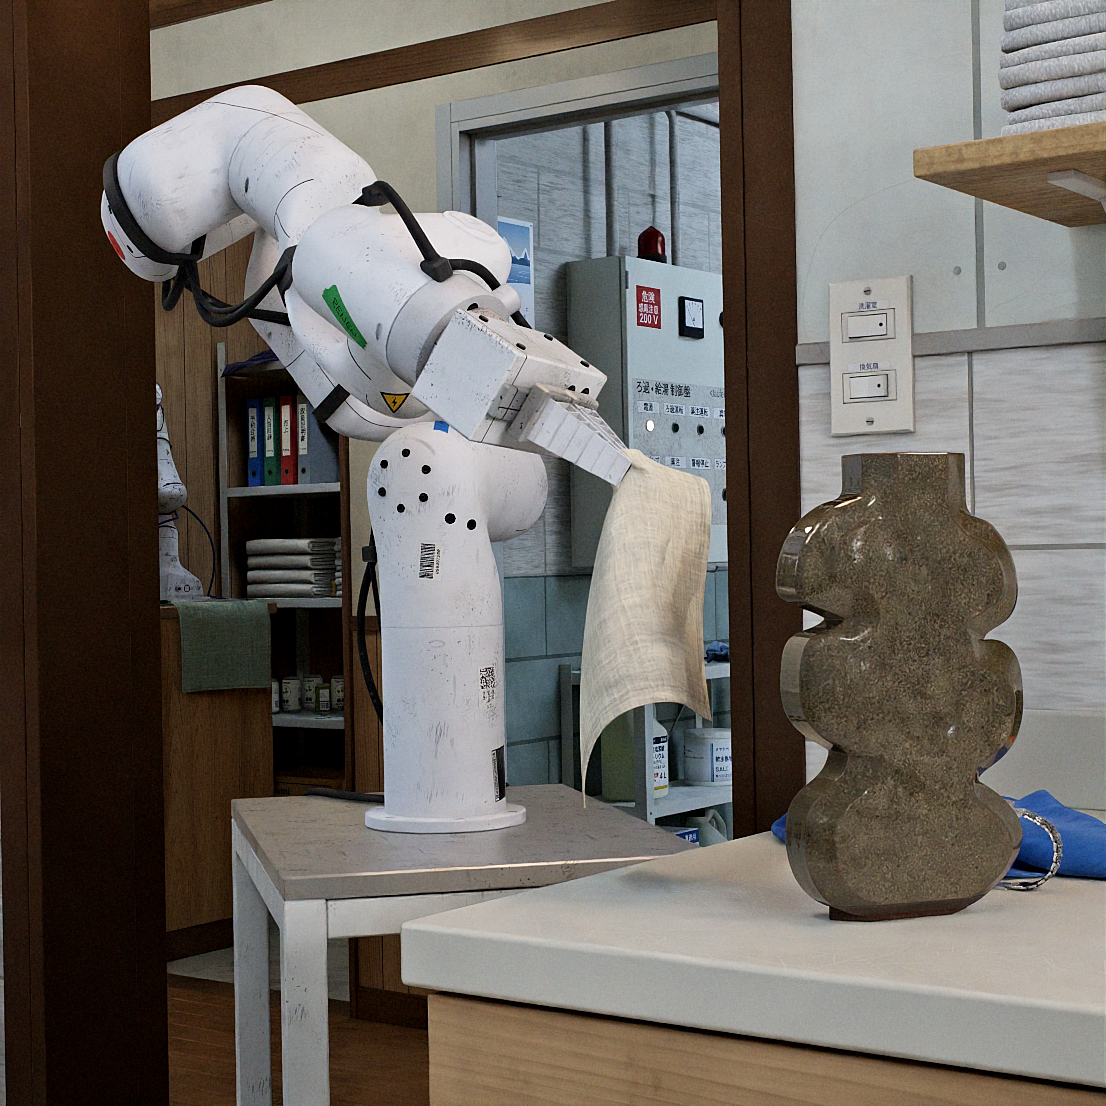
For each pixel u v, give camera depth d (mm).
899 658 1010
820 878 1001
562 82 4159
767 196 1587
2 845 2150
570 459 1139
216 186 1436
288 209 1371
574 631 4942
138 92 2270
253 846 1517
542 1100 995
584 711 1105
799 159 1577
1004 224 1476
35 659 2115
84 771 2163
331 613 7049
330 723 6522
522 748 4758
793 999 901
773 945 958
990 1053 845
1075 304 1444
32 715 2119
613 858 1355
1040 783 1444
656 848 1397
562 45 4157
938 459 1018
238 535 6934
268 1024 1712
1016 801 1257
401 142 4427
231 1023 4497
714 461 5157
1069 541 1449
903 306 1517
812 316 1571
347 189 1389
